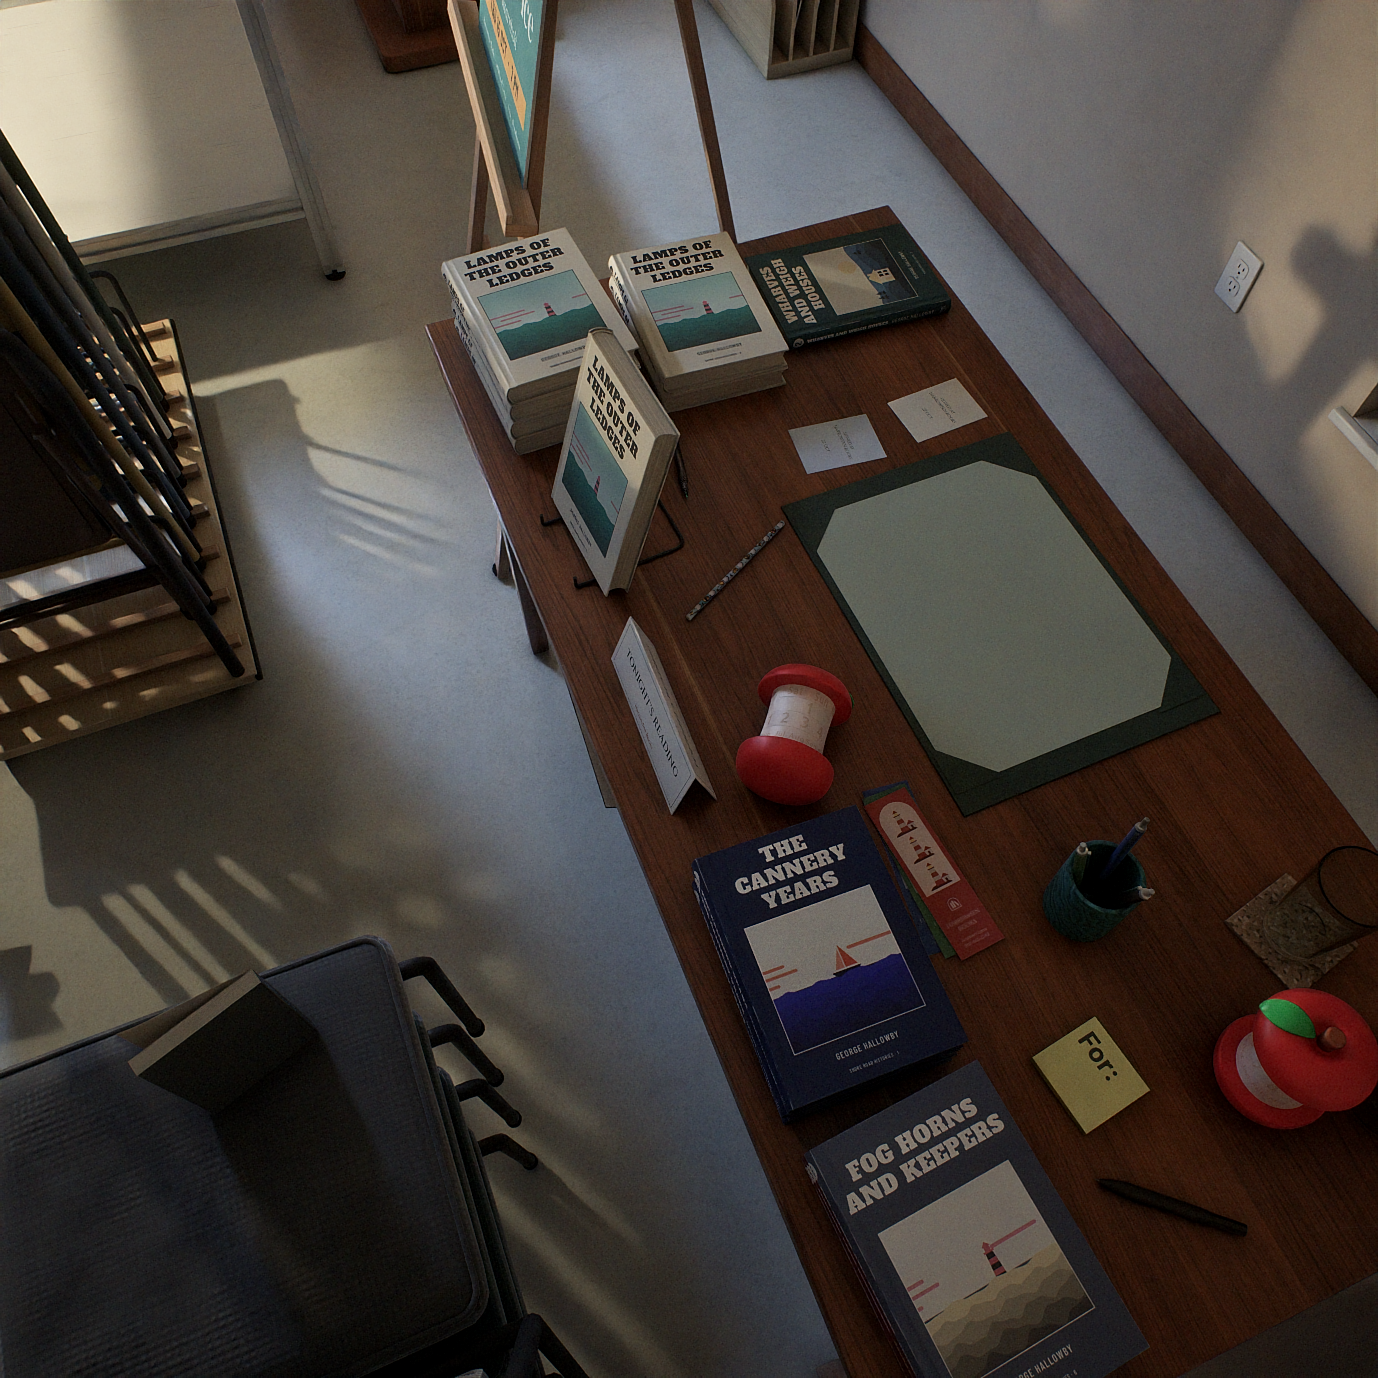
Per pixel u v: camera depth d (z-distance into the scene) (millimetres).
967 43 2636
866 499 1353
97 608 2006
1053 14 2333
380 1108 992
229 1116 986
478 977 1811
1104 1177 977
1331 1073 897
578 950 1836
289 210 2463
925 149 2921
